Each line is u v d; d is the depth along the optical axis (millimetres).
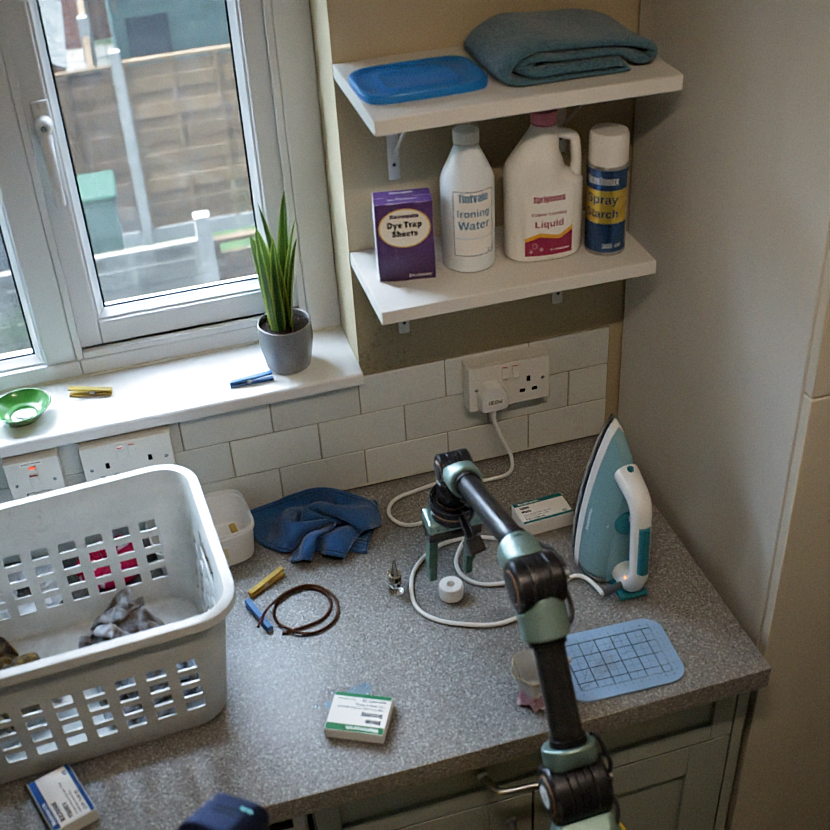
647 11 1703
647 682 1680
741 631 1755
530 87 1532
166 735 1642
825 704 1888
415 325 1935
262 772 1585
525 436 2126
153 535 1810
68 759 1597
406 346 1953
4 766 1558
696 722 1796
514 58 1513
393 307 1677
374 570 1905
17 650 1786
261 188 1887
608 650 1734
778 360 1546
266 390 1895
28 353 1932
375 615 1821
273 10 1714
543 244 1747
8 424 1852
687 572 1865
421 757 1595
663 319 1875
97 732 1582
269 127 1828
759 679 1699
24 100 1695
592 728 1647
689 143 1664
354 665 1738
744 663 1702
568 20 1604
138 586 1841
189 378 1935
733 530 1780
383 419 2013
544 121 1653
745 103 1492
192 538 1785
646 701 1655
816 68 1323
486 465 2116
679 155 1702
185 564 1832
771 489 1637
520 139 1802
